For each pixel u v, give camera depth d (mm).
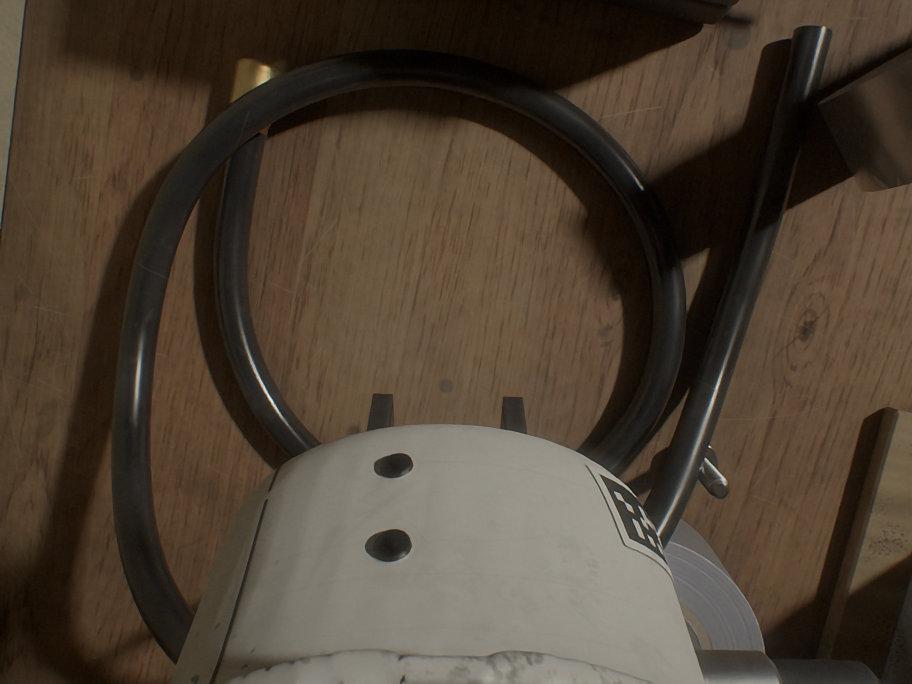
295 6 334
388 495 96
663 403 334
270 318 356
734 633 313
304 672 61
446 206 343
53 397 369
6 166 357
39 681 394
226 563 98
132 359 323
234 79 323
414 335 353
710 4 297
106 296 360
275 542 94
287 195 347
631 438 336
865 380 342
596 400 352
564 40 329
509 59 332
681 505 302
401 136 340
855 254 334
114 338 363
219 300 339
